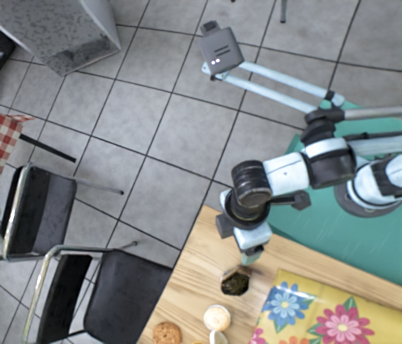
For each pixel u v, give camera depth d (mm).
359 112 322
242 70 1581
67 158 1938
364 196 650
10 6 1523
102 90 2021
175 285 860
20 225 1166
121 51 2005
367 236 719
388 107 329
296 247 718
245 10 1622
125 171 1831
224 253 810
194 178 1619
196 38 1752
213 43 506
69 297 1097
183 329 821
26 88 2379
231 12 1664
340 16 1357
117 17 2076
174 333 817
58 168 2077
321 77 1363
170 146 1720
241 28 1619
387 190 557
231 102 1586
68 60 2076
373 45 1266
